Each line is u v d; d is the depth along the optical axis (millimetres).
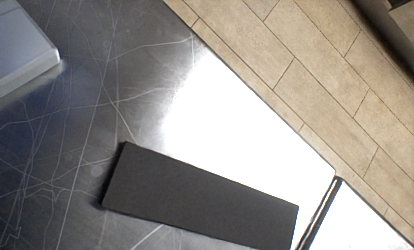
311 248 171
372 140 1469
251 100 162
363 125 1453
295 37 1326
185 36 149
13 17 107
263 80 1245
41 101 122
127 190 126
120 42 136
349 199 184
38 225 119
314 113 1339
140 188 128
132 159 127
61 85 125
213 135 151
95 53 132
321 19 1394
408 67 1609
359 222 186
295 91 1306
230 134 155
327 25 1406
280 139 167
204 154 149
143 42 140
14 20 107
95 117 130
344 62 1433
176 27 147
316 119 1341
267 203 152
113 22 136
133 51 138
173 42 146
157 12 144
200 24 1148
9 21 106
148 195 129
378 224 192
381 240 192
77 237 124
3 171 116
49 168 122
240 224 145
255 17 1250
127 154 127
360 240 185
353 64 1455
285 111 1278
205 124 150
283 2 1313
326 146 1353
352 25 1470
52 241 120
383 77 1531
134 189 127
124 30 137
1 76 104
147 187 129
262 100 165
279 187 165
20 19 108
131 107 136
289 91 1294
